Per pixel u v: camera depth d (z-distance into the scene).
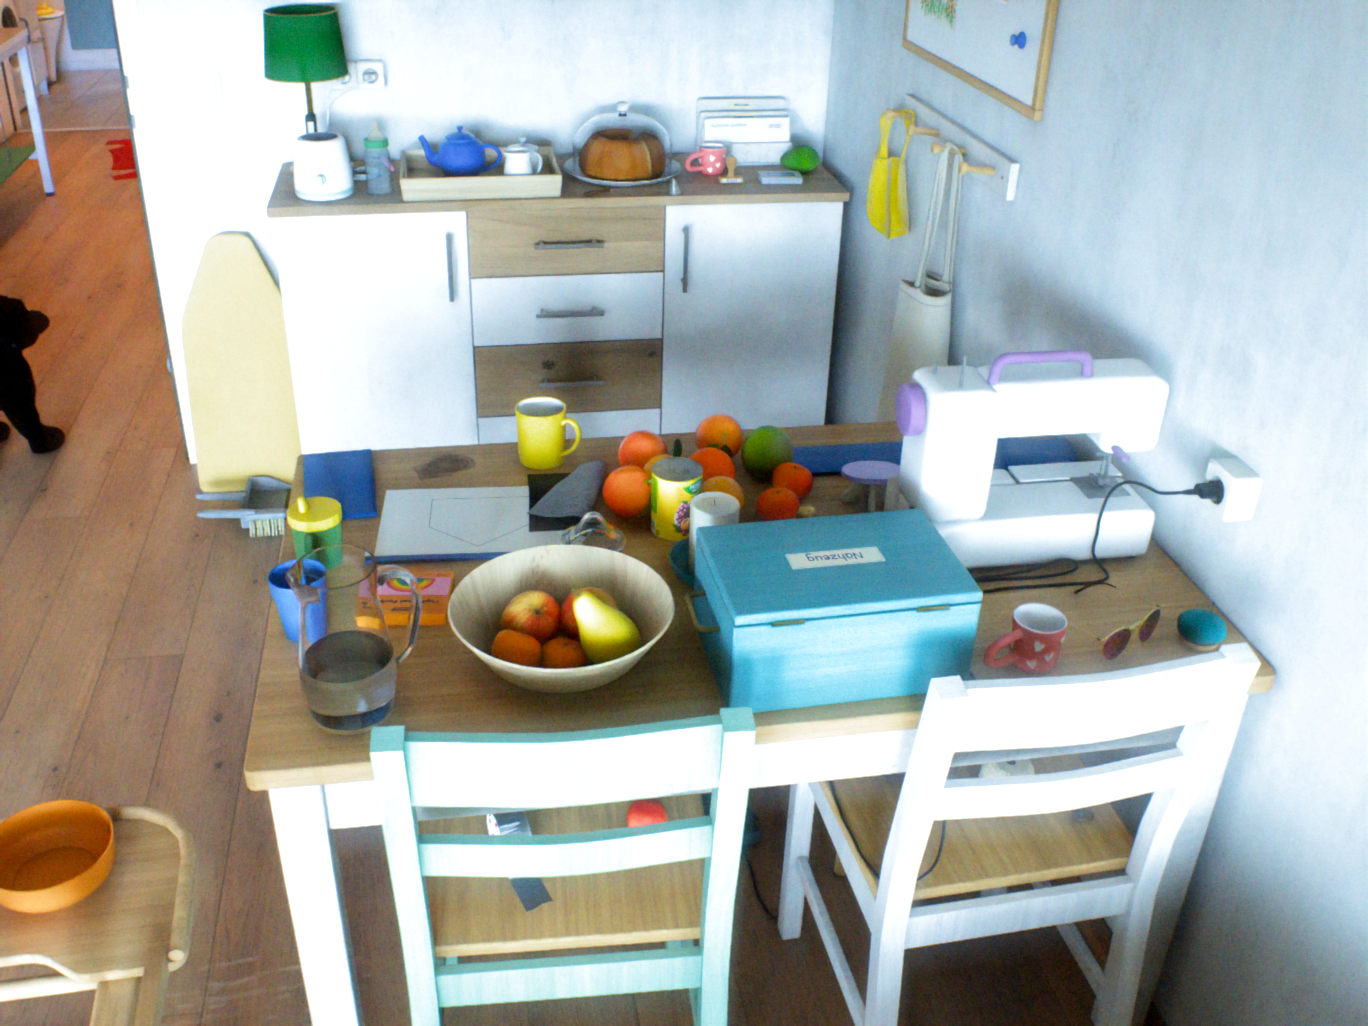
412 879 1.468
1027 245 2.333
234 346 3.414
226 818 2.434
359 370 3.201
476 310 3.178
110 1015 1.171
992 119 2.442
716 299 3.275
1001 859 1.768
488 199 3.047
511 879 1.713
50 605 3.036
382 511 1.959
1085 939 2.227
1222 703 1.536
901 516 1.702
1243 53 1.653
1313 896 1.621
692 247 3.196
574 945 1.635
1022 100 2.280
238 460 3.510
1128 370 1.799
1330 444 1.540
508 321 3.207
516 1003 2.085
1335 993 1.584
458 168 3.120
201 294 3.357
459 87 3.302
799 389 3.444
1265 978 1.733
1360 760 1.518
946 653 1.583
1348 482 1.512
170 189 3.297
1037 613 1.675
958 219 2.642
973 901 1.726
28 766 2.540
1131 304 1.985
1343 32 1.460
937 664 1.589
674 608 1.596
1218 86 1.714
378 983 2.110
